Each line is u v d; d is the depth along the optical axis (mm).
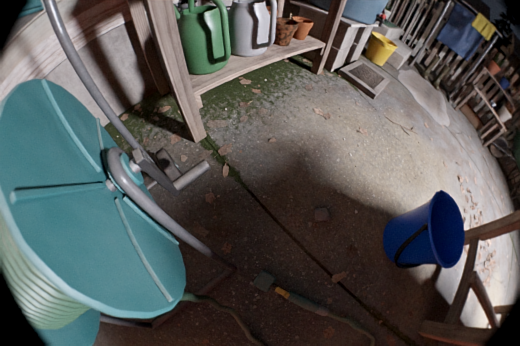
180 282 207
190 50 479
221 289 460
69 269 54
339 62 1077
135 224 211
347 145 788
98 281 75
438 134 975
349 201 650
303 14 931
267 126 793
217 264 500
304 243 561
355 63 1164
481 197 728
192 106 555
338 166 725
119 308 74
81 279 59
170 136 721
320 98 935
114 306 71
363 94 1025
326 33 798
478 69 934
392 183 710
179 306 391
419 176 749
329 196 655
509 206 712
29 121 59
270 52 704
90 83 196
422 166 787
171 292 164
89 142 191
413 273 496
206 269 487
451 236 376
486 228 367
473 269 320
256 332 393
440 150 887
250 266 509
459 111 1356
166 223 256
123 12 411
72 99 168
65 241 66
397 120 949
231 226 569
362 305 445
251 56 664
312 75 1049
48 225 55
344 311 437
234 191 631
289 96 913
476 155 980
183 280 220
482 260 454
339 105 927
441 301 399
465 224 611
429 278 475
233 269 476
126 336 289
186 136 728
